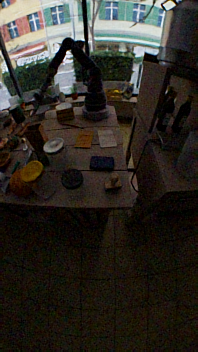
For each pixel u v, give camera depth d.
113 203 0.355
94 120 0.608
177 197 0.427
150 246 0.897
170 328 0.437
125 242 0.936
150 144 0.469
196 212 0.877
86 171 0.421
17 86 1.303
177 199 0.450
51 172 0.424
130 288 0.709
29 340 0.382
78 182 0.298
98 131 0.541
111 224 1.030
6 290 0.632
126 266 0.820
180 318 0.474
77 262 0.849
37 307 0.590
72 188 0.296
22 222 1.029
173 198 0.435
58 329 0.489
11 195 0.373
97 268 0.821
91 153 0.468
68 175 0.311
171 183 0.363
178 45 0.198
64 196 0.371
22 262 0.812
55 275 0.777
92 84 0.462
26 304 0.591
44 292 0.680
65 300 0.655
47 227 1.015
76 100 1.517
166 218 0.942
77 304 0.639
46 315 0.557
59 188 0.387
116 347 0.394
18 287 0.672
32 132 0.383
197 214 0.927
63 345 0.398
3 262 0.784
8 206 0.598
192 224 0.959
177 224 0.980
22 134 0.567
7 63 0.941
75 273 0.795
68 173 0.315
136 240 0.938
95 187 0.386
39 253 0.876
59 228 1.013
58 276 0.773
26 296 0.635
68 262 0.847
